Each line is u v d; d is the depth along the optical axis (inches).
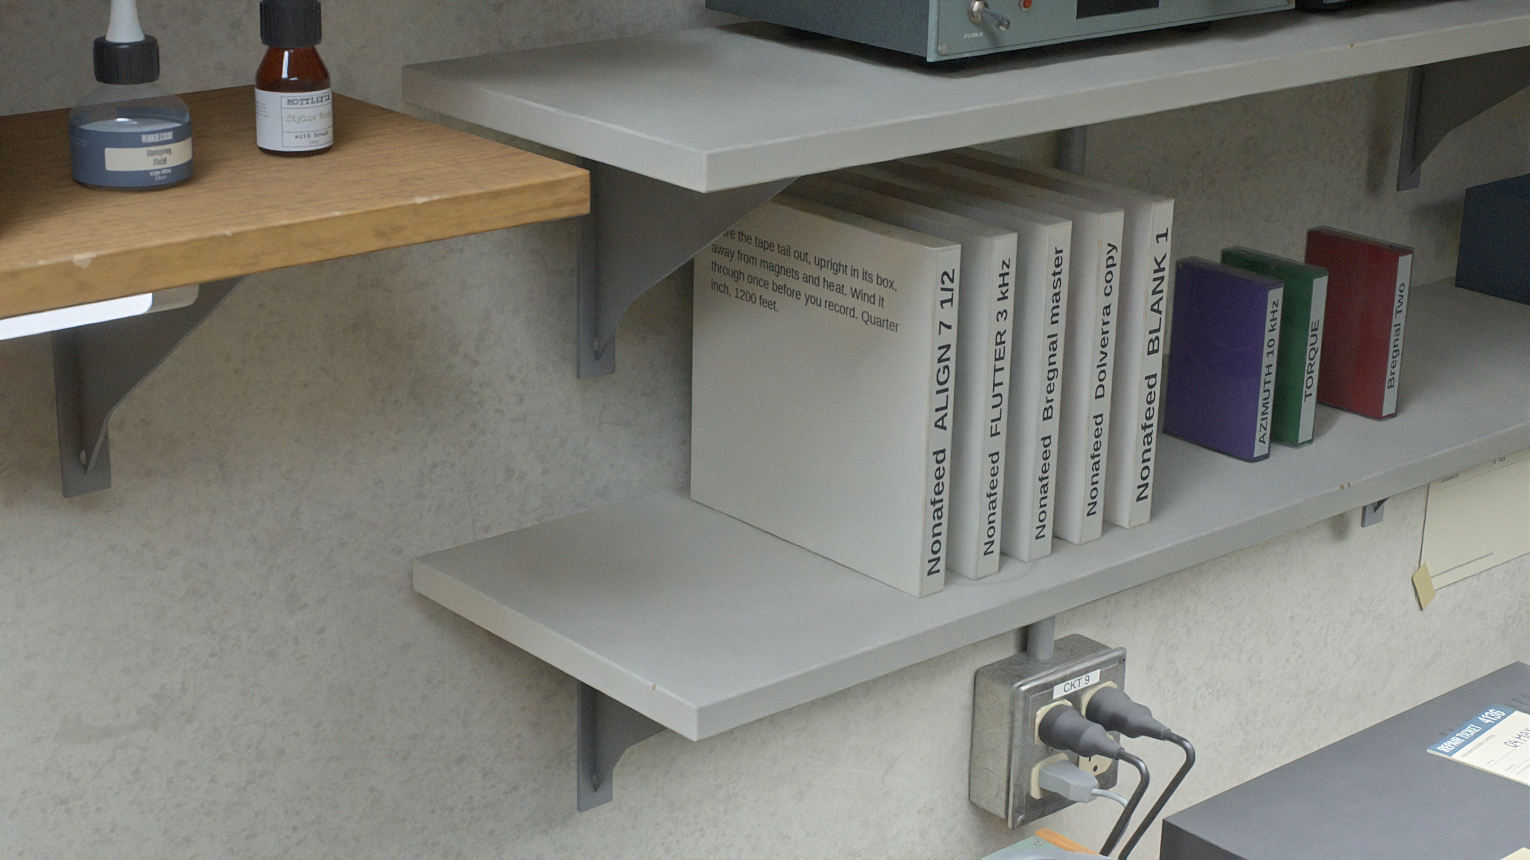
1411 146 72.30
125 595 49.55
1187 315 59.94
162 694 50.70
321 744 53.65
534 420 55.20
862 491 51.77
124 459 48.75
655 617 49.94
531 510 55.80
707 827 62.11
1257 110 69.12
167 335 43.35
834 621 49.96
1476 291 73.98
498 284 53.59
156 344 43.72
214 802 52.22
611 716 56.54
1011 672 66.90
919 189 53.41
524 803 57.91
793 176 44.33
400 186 39.94
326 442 51.74
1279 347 60.16
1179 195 67.85
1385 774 71.72
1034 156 63.65
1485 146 76.93
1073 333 52.98
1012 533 53.25
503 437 54.75
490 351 53.91
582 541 53.69
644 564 52.55
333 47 49.45
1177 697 73.76
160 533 49.71
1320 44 53.85
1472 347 68.70
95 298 36.01
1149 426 54.59
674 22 54.90
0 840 49.12
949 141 46.66
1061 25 50.48
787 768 63.47
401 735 55.02
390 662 54.30
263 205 38.59
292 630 52.39
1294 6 55.25
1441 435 61.62
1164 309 53.89
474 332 53.50
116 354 44.97
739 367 54.00
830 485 52.50
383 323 51.91
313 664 52.97
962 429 51.48
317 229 38.15
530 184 40.57
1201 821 68.77
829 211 51.42
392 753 54.98
